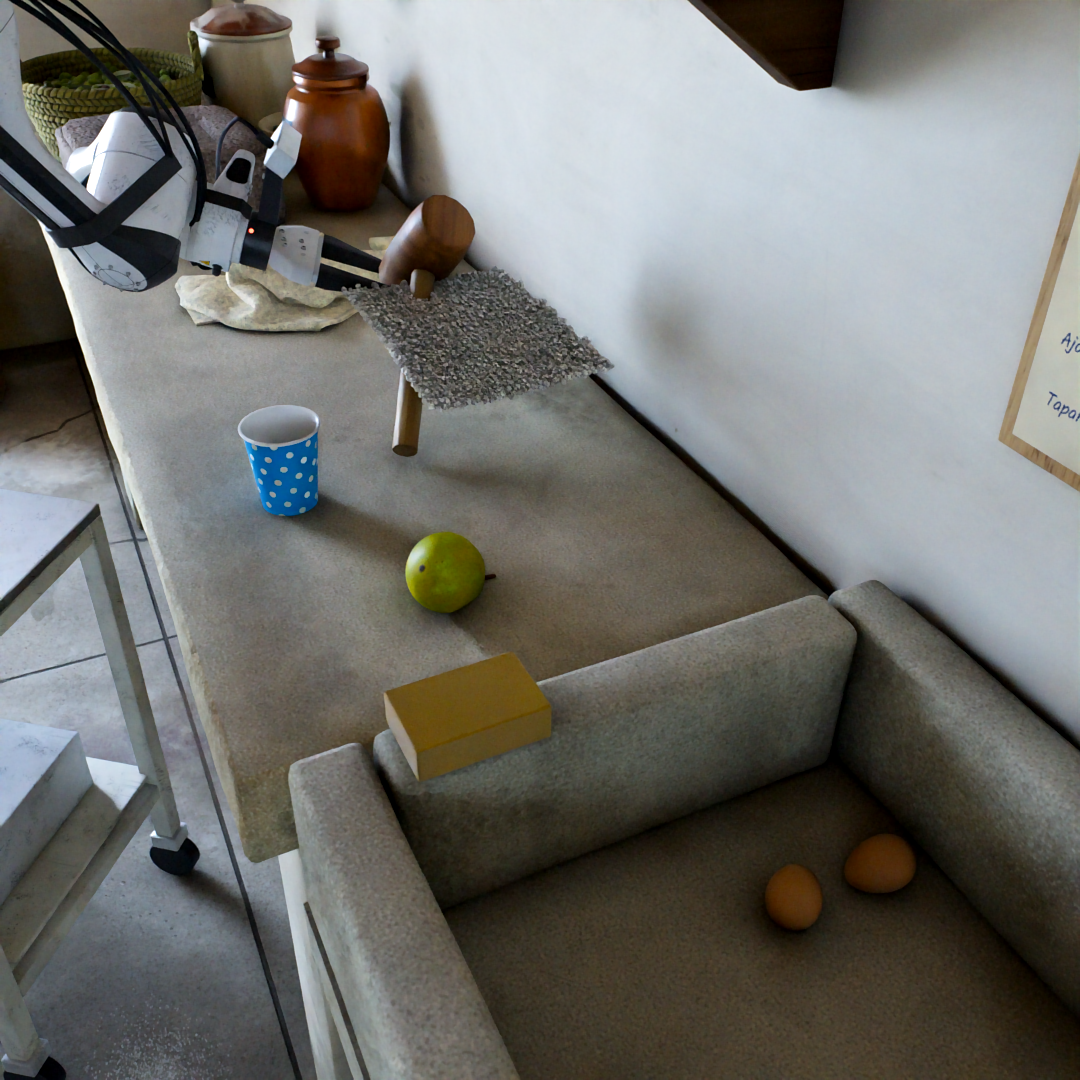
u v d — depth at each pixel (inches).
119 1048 59.95
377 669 37.18
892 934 33.72
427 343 46.04
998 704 33.01
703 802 36.84
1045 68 28.25
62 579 92.49
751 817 37.26
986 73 29.89
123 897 67.54
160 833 66.52
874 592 37.26
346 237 68.86
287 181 77.07
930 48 31.41
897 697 35.14
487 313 49.37
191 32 78.72
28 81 79.19
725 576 41.56
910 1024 31.40
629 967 32.68
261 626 38.90
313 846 29.28
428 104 67.73
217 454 48.09
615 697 32.87
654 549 42.89
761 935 33.61
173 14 116.19
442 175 68.46
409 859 28.23
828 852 36.14
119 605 57.43
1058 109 28.17
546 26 51.65
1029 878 31.65
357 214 72.13
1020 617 33.27
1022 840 31.54
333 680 36.73
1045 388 29.93
